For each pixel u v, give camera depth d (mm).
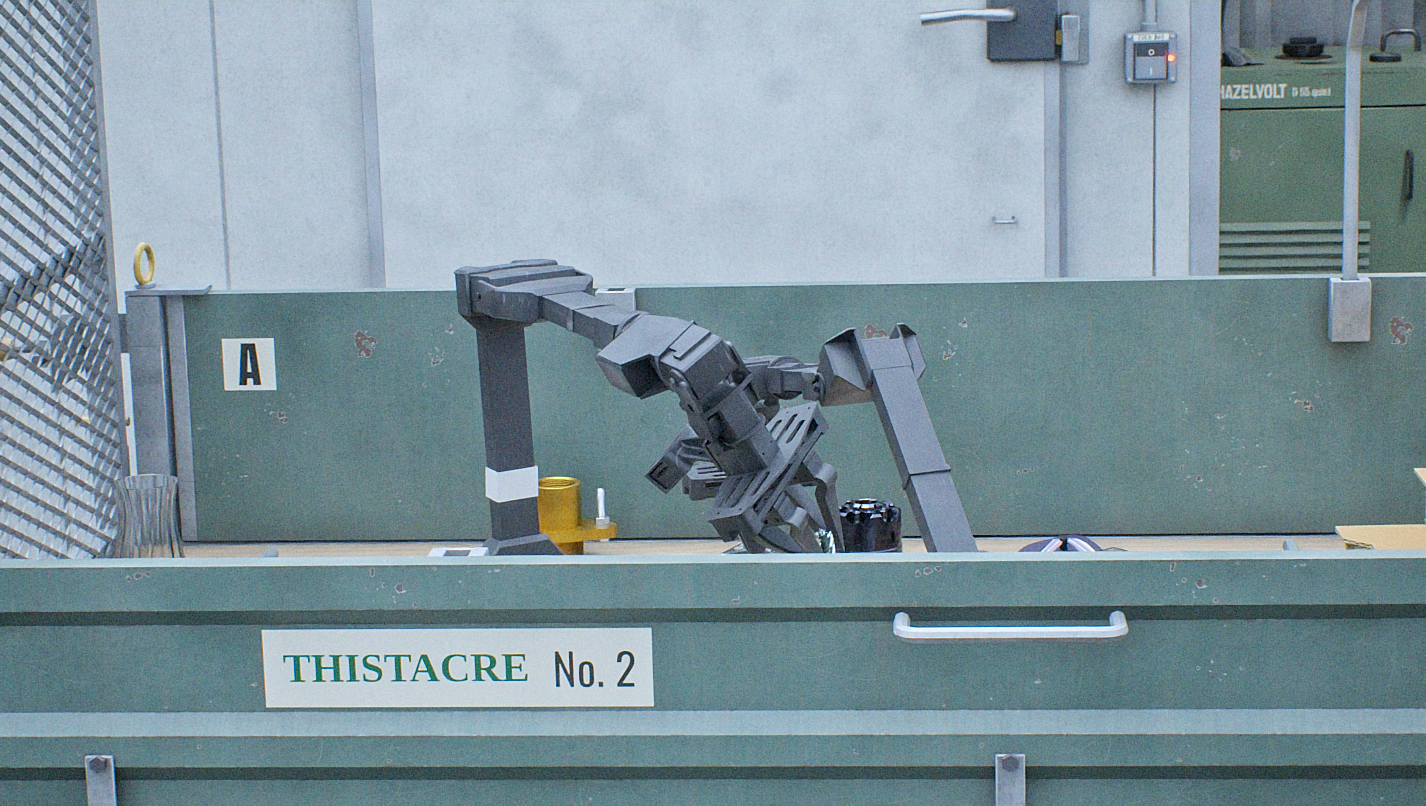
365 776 2252
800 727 2212
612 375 2460
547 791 2247
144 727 2253
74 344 3369
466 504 3465
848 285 3377
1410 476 3373
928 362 3388
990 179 4549
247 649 2242
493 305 2603
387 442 3457
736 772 2225
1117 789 2212
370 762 2239
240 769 2251
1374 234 6633
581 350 3416
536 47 4562
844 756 2210
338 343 3437
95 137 3352
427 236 4637
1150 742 2189
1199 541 3388
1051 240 4560
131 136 4733
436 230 4634
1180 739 2187
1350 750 2179
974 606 2178
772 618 2202
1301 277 3339
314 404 3454
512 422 2712
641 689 2224
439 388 3439
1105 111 4606
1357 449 3371
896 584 2179
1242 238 6654
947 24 4505
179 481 3485
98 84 3352
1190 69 4581
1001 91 4520
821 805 2233
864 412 3406
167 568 2220
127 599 2227
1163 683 2193
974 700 2207
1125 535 3420
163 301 3449
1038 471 3405
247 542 3502
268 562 2223
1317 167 6612
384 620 2226
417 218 4633
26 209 3084
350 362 3440
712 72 4549
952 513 2696
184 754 2250
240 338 3445
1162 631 2185
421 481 3464
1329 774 2193
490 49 4569
